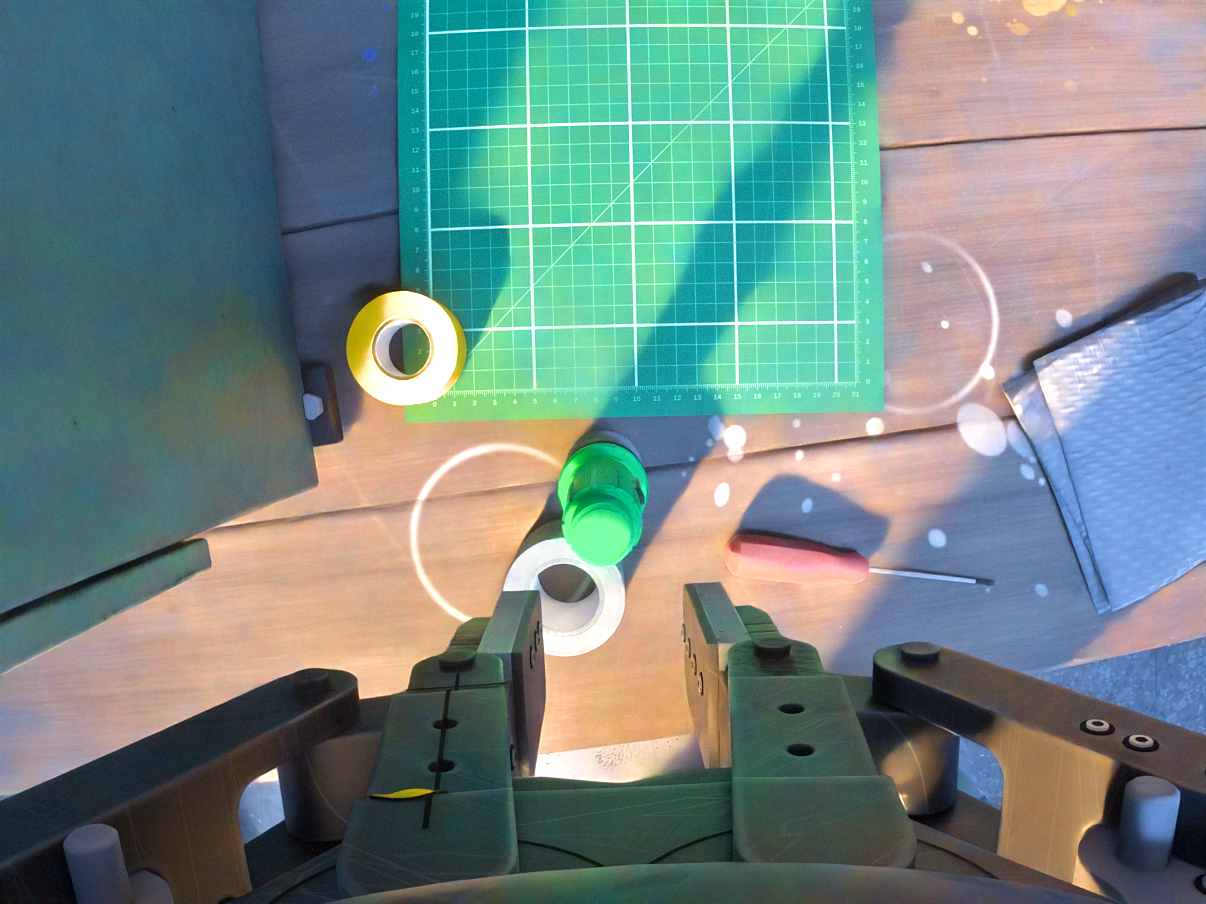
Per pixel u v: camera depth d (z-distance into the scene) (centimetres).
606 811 7.4
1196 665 135.9
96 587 21.7
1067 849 7.9
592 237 40.9
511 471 42.3
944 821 10.0
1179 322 39.9
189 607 42.6
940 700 9.4
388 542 42.5
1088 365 41.4
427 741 7.6
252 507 32.6
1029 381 41.6
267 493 34.2
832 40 40.2
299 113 40.4
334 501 42.3
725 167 40.7
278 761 9.0
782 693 8.4
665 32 40.0
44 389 20.2
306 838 10.0
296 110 40.4
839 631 43.3
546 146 40.5
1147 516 41.9
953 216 41.5
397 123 40.6
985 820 9.9
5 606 17.6
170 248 28.1
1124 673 135.6
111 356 23.7
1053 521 43.0
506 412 41.6
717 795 7.6
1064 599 43.4
